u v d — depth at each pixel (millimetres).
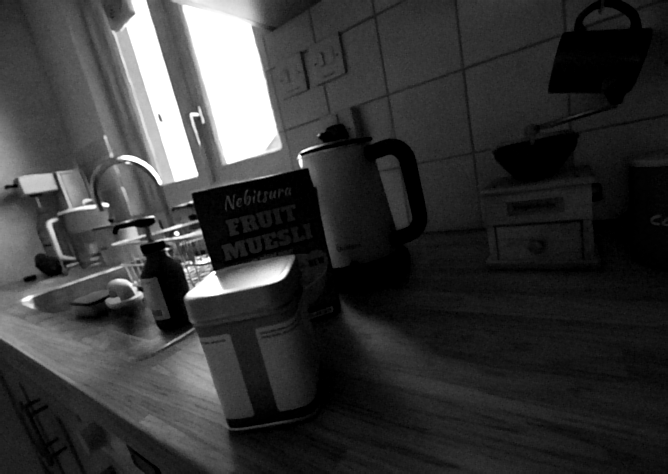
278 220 385
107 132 1444
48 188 1446
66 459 941
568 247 401
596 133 522
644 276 352
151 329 526
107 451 508
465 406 232
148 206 1565
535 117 560
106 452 514
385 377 282
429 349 307
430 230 725
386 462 203
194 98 1188
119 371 399
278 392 246
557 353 265
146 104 1585
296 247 396
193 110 1193
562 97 533
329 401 268
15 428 1451
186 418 285
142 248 489
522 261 432
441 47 608
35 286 1194
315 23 733
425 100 651
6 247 1455
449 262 521
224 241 372
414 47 634
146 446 290
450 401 240
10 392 1379
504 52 558
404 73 658
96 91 1418
